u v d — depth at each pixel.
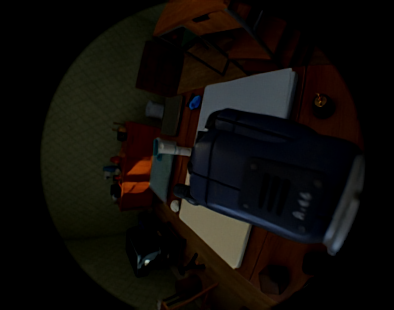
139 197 2.515
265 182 0.074
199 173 0.101
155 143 0.820
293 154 0.069
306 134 0.071
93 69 1.973
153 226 2.627
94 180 2.357
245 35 1.018
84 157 2.190
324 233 0.062
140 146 2.310
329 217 0.059
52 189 1.934
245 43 1.017
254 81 0.589
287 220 0.069
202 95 0.931
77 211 2.250
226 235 0.667
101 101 2.174
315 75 0.447
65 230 2.136
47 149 1.799
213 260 1.728
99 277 1.720
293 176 0.065
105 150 2.381
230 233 0.651
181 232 2.299
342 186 0.055
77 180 2.181
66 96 1.828
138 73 2.402
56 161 1.924
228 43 1.800
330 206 0.058
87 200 2.335
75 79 1.846
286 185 0.067
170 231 2.334
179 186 0.160
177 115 1.084
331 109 0.392
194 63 2.384
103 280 1.698
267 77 0.544
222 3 0.503
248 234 0.603
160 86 2.606
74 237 2.257
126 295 1.596
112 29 1.933
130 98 2.450
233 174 0.085
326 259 0.344
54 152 1.882
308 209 0.062
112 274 1.868
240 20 0.599
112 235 2.712
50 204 1.927
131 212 2.916
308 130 0.072
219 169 0.090
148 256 1.793
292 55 0.944
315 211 0.060
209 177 0.096
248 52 0.994
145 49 2.358
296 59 1.088
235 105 0.660
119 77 2.252
